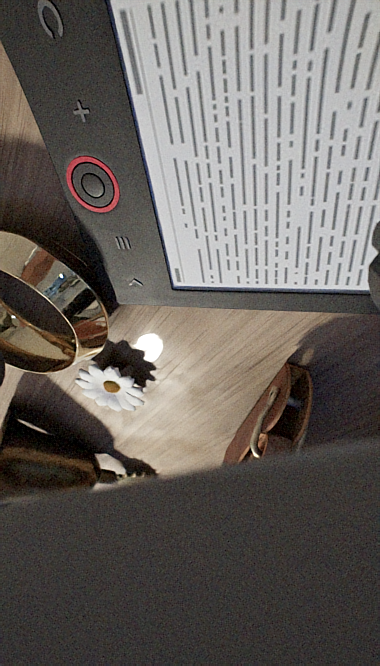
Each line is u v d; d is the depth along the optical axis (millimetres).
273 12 92
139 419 260
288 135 108
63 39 105
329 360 177
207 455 273
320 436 222
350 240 126
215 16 95
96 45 104
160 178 126
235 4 93
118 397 228
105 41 102
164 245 145
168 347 198
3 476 251
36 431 286
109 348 211
